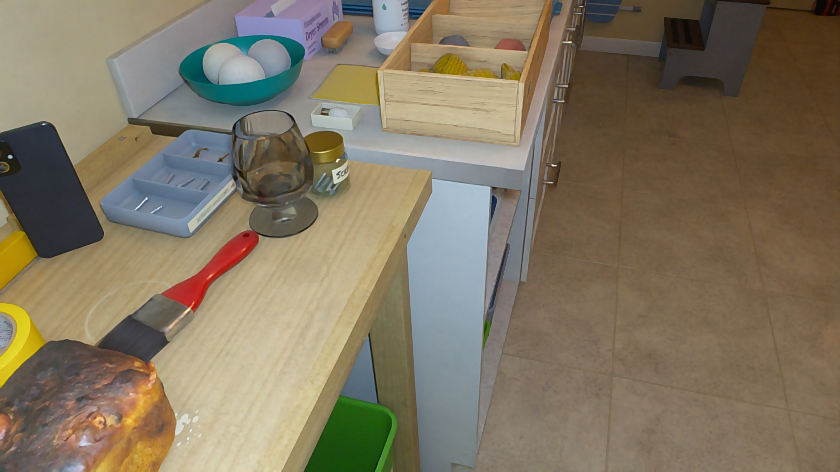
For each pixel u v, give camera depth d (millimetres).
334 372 545
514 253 1669
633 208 2183
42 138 598
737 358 1632
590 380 1594
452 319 1011
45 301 617
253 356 552
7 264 628
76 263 663
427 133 835
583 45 3334
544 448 1442
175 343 567
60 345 446
